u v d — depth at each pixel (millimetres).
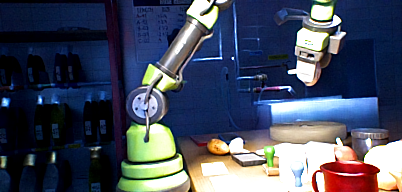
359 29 3419
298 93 3352
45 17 3036
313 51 695
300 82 3351
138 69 3144
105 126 2691
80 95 3082
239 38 3265
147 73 658
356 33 3416
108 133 2728
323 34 678
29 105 3030
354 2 3407
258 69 3294
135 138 639
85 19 3077
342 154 820
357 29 3416
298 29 3339
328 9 669
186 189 655
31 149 2679
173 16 3168
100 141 2752
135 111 641
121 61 3051
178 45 655
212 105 3240
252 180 819
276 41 3312
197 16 644
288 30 3326
